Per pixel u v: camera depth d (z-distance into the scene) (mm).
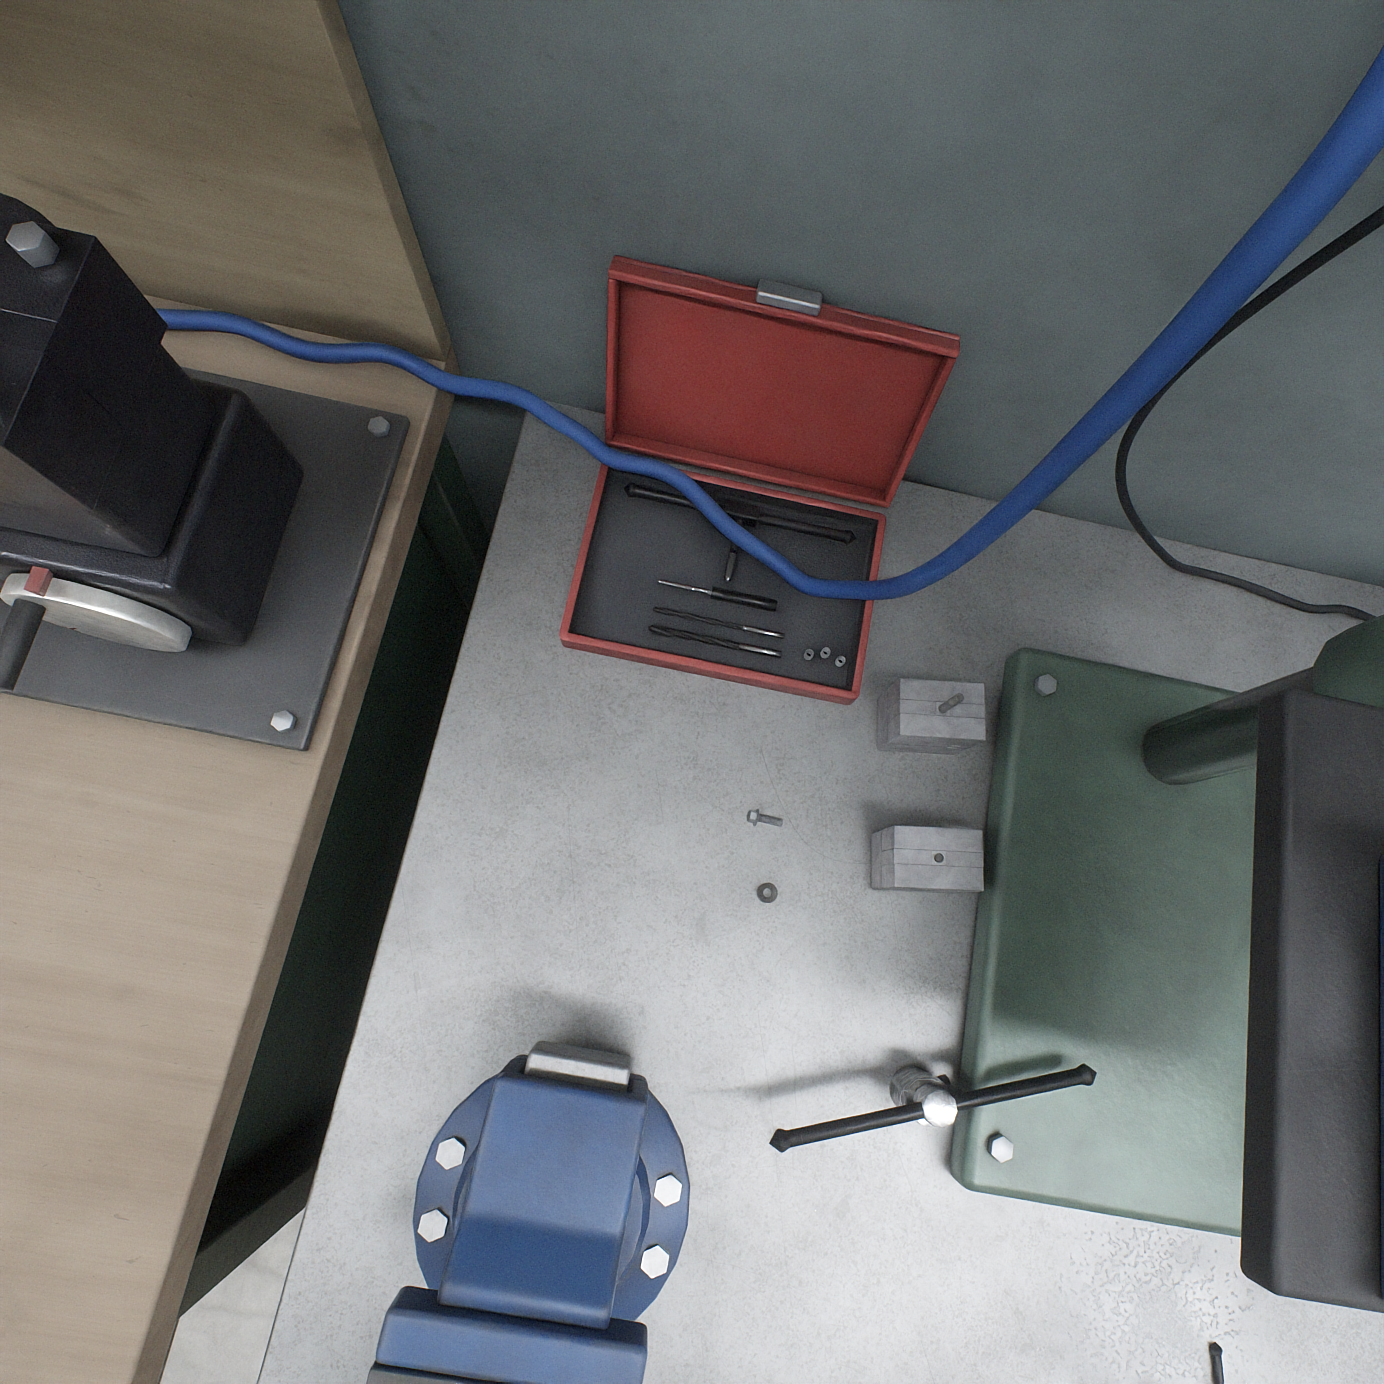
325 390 620
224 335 621
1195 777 602
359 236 523
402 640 848
